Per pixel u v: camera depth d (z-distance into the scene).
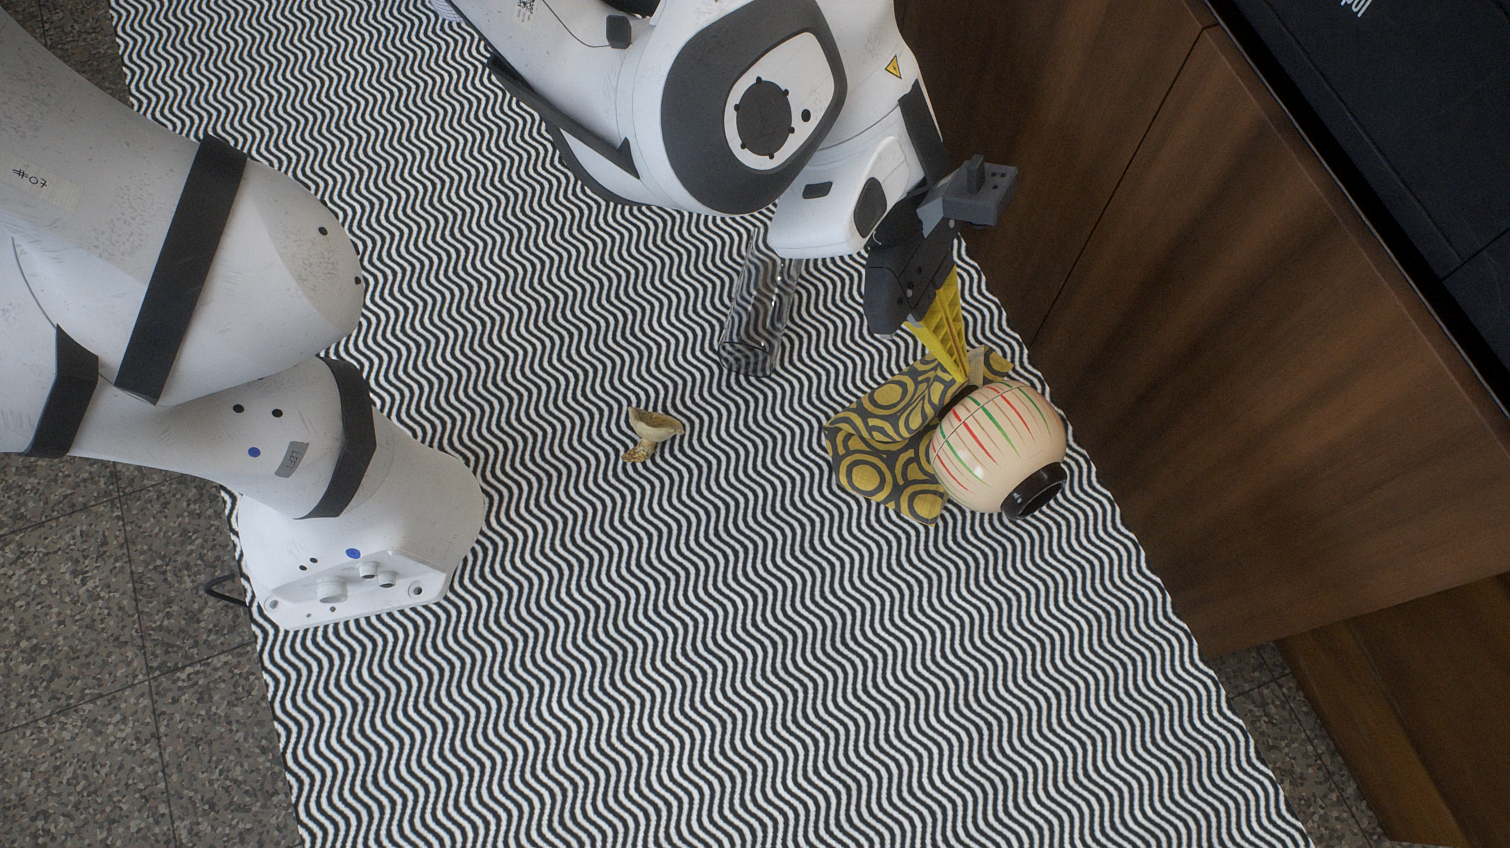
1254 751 0.677
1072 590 0.718
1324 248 0.667
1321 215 0.658
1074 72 0.887
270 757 1.378
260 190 0.382
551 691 0.686
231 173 0.373
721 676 0.692
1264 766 0.674
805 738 0.677
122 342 0.376
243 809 1.352
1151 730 0.682
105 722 1.392
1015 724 0.682
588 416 0.764
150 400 0.407
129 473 1.531
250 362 0.411
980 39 1.040
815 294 0.807
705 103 0.357
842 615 0.709
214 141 0.379
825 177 0.450
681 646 0.699
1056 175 0.990
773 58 0.361
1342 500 0.747
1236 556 0.927
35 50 0.328
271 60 0.890
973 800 0.663
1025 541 0.731
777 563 0.722
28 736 1.384
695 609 0.709
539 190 0.841
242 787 1.363
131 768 1.370
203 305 0.377
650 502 0.739
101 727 1.390
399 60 0.892
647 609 0.709
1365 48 0.601
